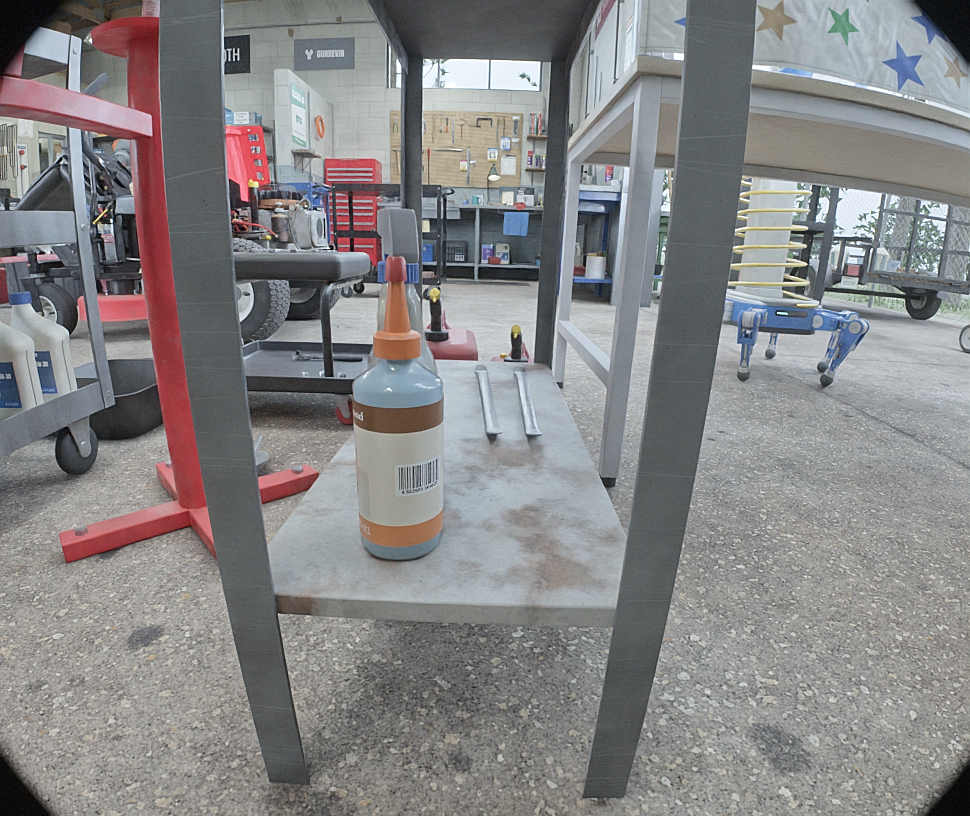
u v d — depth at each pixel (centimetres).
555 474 53.2
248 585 32.9
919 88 70.6
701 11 22.2
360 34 607.9
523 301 413.9
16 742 37.9
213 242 26.0
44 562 65.0
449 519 43.8
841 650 55.3
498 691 50.4
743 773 41.2
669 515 30.8
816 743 43.6
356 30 606.3
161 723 43.7
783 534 80.4
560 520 44.3
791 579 68.8
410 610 33.9
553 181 93.4
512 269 702.0
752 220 189.1
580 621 34.0
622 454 111.0
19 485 85.5
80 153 79.9
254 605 33.4
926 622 58.9
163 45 22.7
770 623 60.2
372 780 40.5
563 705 48.9
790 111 74.6
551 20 69.8
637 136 76.3
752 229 183.7
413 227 41.9
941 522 83.6
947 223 365.3
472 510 45.4
